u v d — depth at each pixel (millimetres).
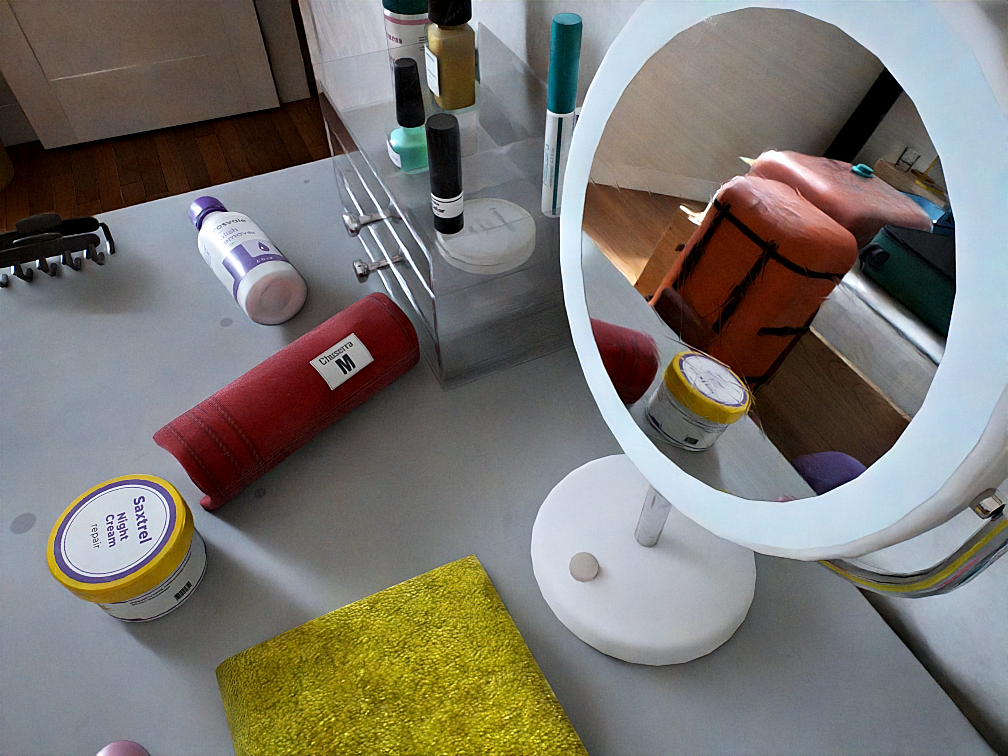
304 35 2203
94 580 334
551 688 350
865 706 345
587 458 440
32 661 358
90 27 1837
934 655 374
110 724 339
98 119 2000
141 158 2004
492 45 627
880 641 366
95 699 346
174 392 474
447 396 473
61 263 559
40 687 350
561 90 391
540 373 487
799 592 383
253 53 2028
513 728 322
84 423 457
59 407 466
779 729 338
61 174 1950
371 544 401
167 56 1955
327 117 1525
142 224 595
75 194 1890
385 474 432
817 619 374
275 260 494
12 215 1827
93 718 340
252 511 415
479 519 412
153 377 483
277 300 503
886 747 333
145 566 339
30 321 518
